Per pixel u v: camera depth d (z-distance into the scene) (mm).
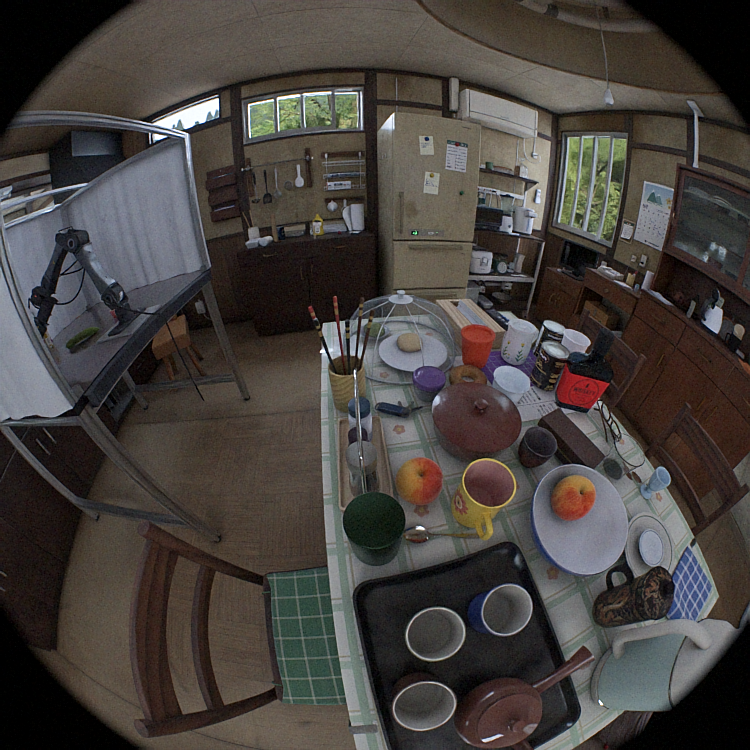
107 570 614
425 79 1367
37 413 298
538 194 2146
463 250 1821
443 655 183
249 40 592
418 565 340
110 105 515
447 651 191
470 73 1189
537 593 260
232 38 514
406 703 155
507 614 246
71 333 710
